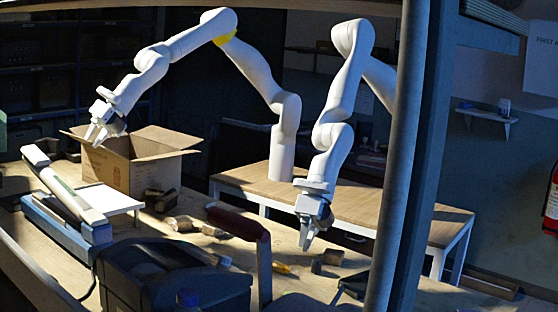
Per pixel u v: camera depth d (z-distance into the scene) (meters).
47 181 1.306
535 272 2.874
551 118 2.700
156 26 4.902
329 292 1.189
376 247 0.384
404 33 0.342
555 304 2.783
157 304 0.837
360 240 2.911
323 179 1.219
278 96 1.892
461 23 0.384
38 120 4.602
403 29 0.344
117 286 0.908
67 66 4.211
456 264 1.782
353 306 0.809
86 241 1.193
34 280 0.933
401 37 0.347
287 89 3.974
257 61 1.752
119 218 1.516
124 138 1.946
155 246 1.020
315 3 0.548
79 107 4.449
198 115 4.821
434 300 1.163
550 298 2.810
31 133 4.122
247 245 1.418
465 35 0.396
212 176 1.943
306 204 1.177
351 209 1.704
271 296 0.704
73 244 1.210
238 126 3.017
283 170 1.935
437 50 0.350
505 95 2.881
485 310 1.111
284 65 3.957
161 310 0.847
